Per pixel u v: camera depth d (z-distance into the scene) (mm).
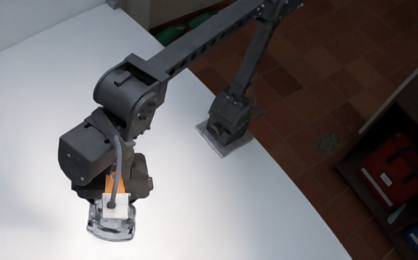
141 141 1152
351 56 2170
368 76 2125
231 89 931
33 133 1164
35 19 1227
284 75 2106
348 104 2057
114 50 1256
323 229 1076
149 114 523
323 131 1998
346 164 1868
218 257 1056
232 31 580
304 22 2247
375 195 1802
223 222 1082
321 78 2110
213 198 1102
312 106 2045
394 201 1701
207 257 1056
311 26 2238
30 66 1241
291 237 1070
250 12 574
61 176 1123
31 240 1072
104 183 632
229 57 2136
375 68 2146
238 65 2119
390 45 2205
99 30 1286
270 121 2009
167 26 2164
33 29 1264
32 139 1158
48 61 1246
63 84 1215
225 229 1077
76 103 1193
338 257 1053
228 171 1125
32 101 1198
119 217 559
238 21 566
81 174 543
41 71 1233
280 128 1997
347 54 2174
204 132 1145
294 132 1992
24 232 1078
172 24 2169
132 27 1289
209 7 2186
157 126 1167
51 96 1202
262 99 2050
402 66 2157
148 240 1069
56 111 1185
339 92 2081
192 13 2163
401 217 1788
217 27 549
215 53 2144
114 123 543
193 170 1126
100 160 526
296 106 2042
